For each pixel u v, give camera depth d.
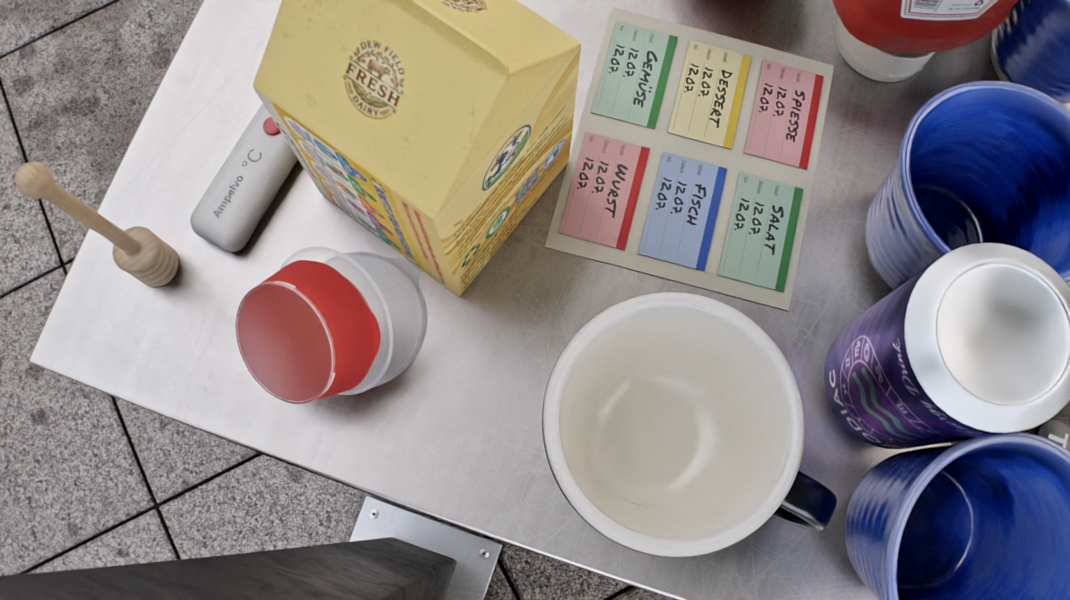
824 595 0.351
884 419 0.308
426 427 0.363
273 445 0.359
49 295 1.254
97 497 1.185
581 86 0.403
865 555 0.305
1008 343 0.258
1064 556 0.291
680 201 0.389
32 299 1.252
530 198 0.373
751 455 0.335
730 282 0.381
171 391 0.363
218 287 0.375
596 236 0.384
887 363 0.280
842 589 0.352
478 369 0.370
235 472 1.202
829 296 0.382
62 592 0.292
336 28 0.266
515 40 0.270
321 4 0.265
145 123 0.392
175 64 0.400
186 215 0.382
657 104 0.400
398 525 1.184
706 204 0.389
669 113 0.400
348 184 0.321
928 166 0.370
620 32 0.409
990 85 0.317
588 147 0.394
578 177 0.390
